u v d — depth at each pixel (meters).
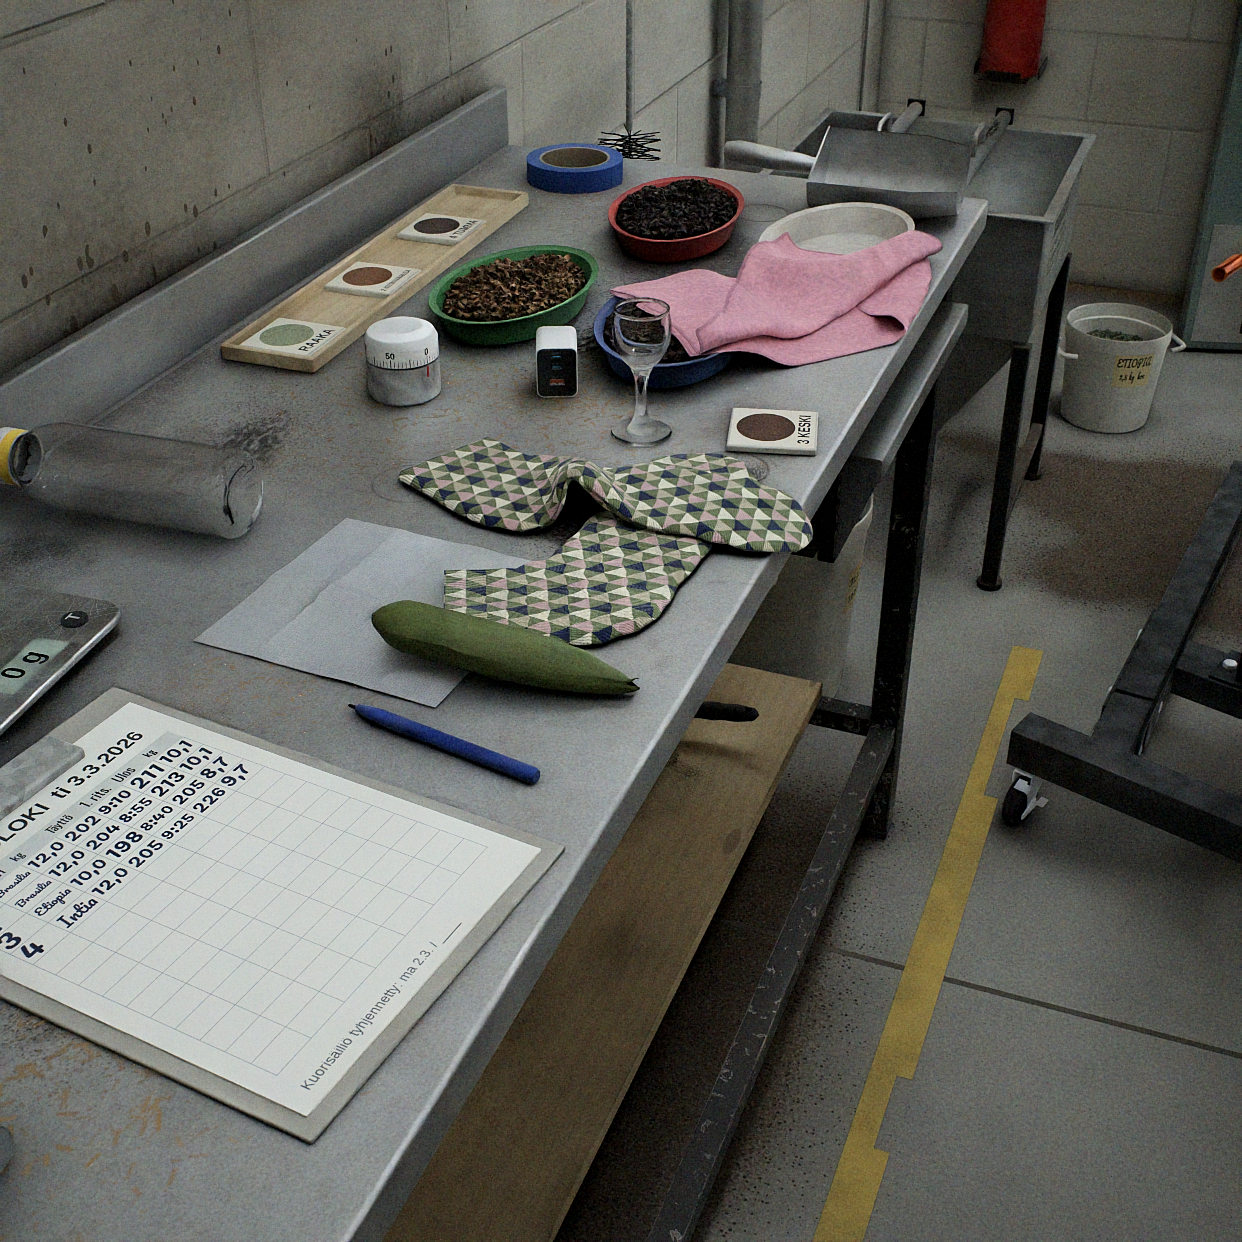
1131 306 3.411
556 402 1.396
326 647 1.076
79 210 1.340
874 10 3.809
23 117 1.259
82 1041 0.789
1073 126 3.894
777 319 1.482
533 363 1.465
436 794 0.948
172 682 1.044
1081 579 2.889
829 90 3.562
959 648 2.704
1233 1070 1.942
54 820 0.922
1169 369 3.648
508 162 1.963
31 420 1.296
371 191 1.730
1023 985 2.059
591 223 1.779
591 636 1.074
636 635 1.090
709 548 1.174
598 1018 1.717
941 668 2.655
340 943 0.839
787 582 2.359
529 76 2.105
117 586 1.143
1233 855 2.116
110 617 1.076
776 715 2.172
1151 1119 1.881
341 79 1.679
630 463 1.300
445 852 0.899
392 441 1.334
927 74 3.955
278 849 0.901
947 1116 1.885
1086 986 2.058
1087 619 2.778
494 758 0.962
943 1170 1.821
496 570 1.140
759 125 3.116
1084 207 3.981
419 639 1.030
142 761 0.968
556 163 1.931
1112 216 3.968
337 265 1.633
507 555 1.175
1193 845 2.285
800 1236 1.749
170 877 0.882
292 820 0.922
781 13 3.107
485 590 1.118
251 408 1.387
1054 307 3.018
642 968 1.778
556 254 1.627
